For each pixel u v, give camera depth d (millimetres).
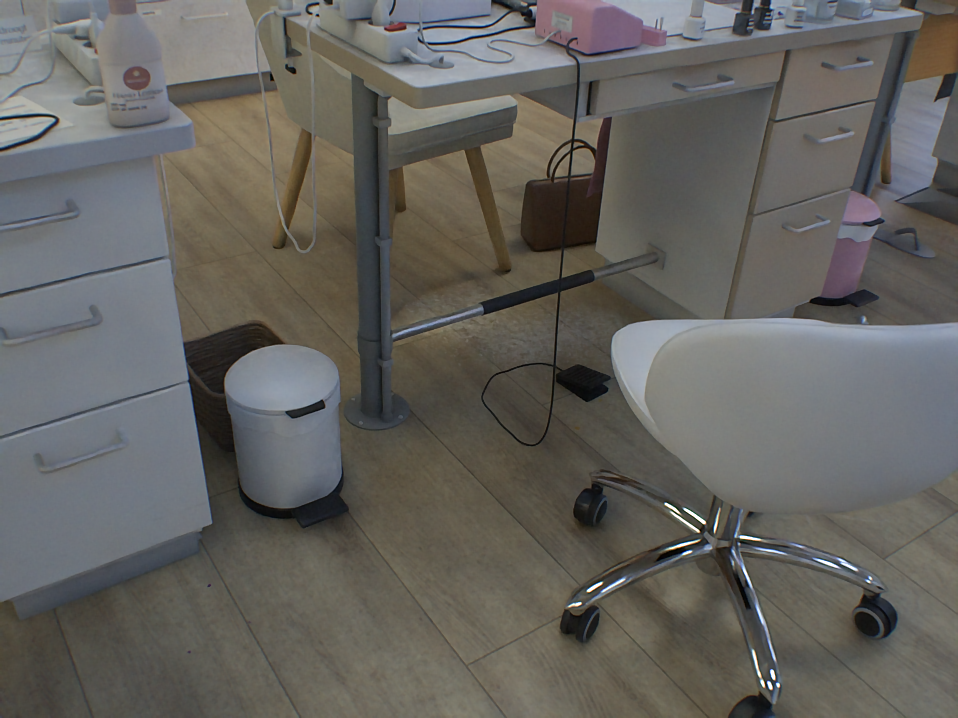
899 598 1507
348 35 1394
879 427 945
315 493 1596
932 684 1363
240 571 1495
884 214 2845
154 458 1323
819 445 963
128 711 1267
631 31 1429
